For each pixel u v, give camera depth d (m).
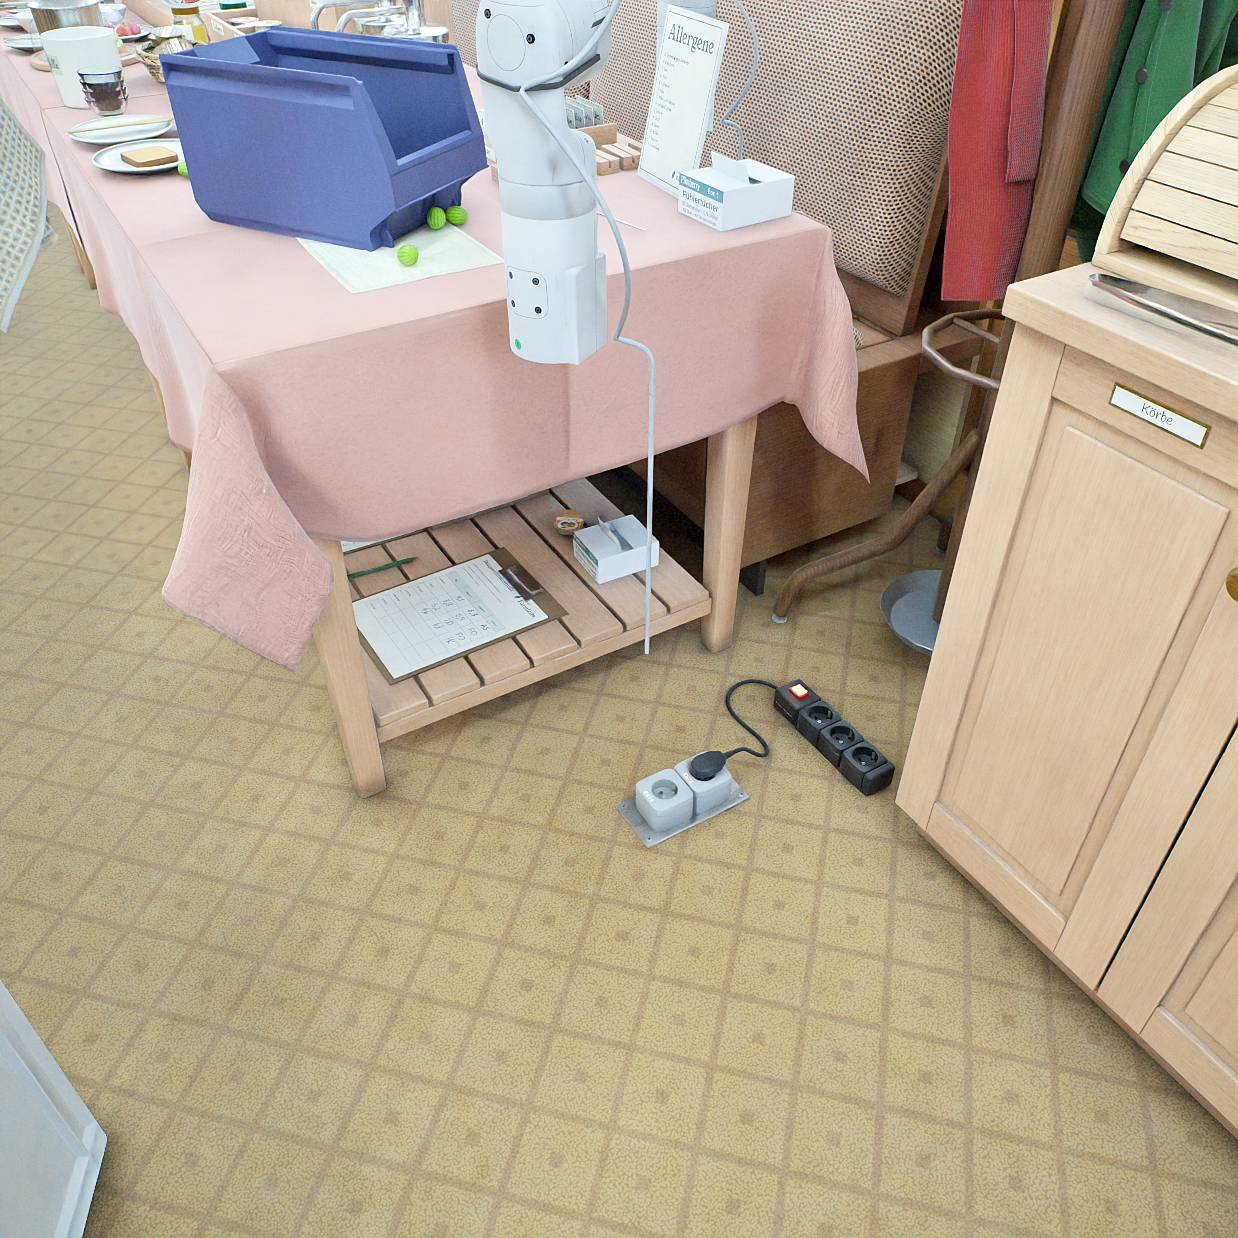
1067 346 0.955
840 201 1.840
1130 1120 1.200
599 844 1.511
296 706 1.736
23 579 2.012
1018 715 1.174
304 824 1.541
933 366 1.862
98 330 2.910
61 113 1.817
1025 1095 1.223
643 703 1.739
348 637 1.388
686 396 1.397
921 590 1.898
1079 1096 1.222
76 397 2.598
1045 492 1.042
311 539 1.272
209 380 1.053
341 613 1.359
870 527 2.141
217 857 1.495
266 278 1.221
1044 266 1.399
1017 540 1.095
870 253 1.822
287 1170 1.160
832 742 1.610
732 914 1.418
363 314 1.139
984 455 1.086
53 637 1.877
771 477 1.802
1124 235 0.972
